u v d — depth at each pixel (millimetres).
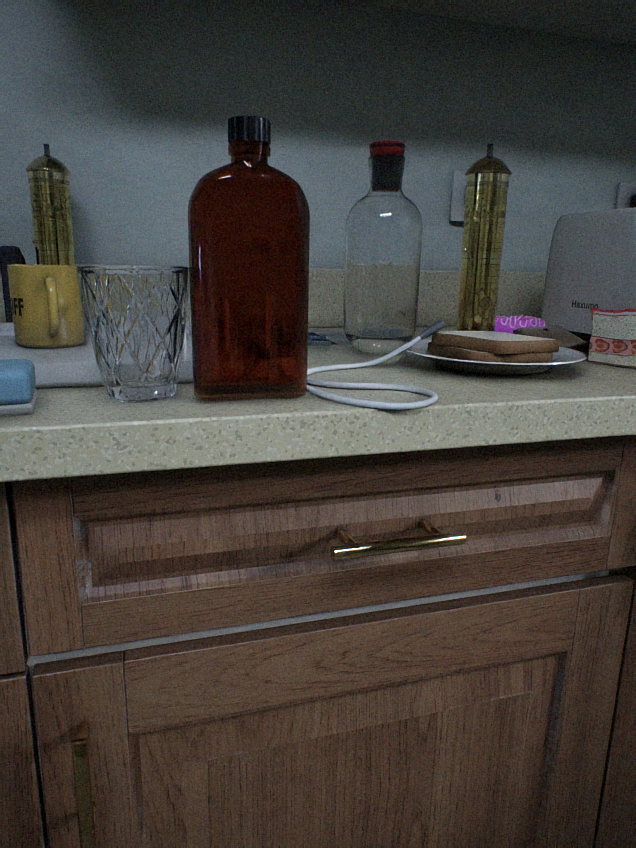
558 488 620
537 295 1200
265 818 604
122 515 492
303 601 557
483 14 1026
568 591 649
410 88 1055
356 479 544
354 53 1014
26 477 423
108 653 531
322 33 993
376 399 523
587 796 735
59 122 915
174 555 512
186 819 577
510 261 1188
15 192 920
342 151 1046
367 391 555
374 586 576
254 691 565
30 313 729
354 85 1026
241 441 463
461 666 630
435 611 605
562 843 742
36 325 733
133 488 488
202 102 965
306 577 553
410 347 722
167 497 497
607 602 669
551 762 707
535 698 676
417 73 1052
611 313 718
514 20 1048
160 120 954
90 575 501
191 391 539
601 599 666
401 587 585
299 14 976
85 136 929
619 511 643
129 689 528
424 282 1125
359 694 610
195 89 958
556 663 680
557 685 686
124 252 983
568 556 638
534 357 654
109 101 928
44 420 434
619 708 715
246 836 602
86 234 961
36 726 532
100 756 534
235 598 537
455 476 574
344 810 631
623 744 732
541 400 535
